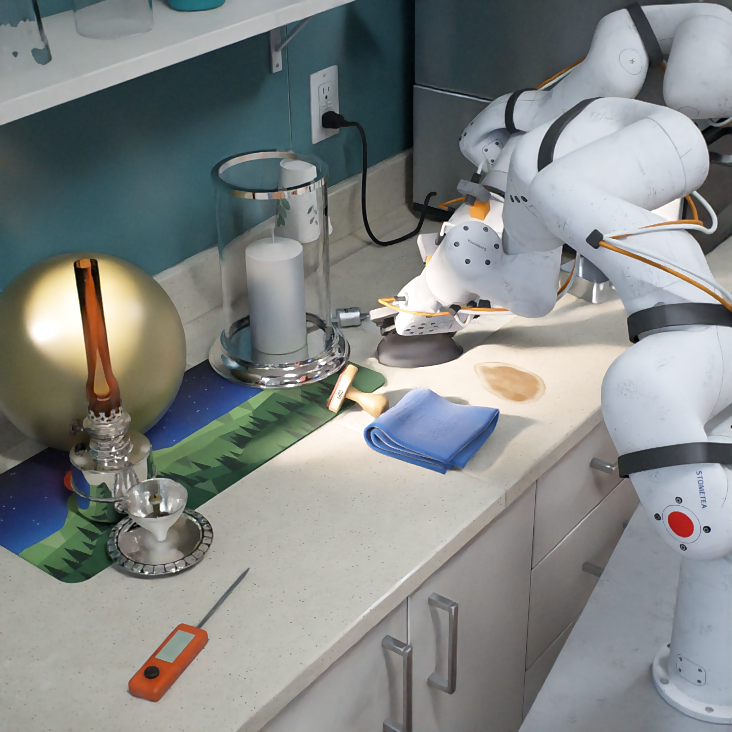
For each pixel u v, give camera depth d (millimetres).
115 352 1533
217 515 1549
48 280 1554
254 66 1951
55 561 1474
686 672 1323
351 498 1574
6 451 1676
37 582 1447
